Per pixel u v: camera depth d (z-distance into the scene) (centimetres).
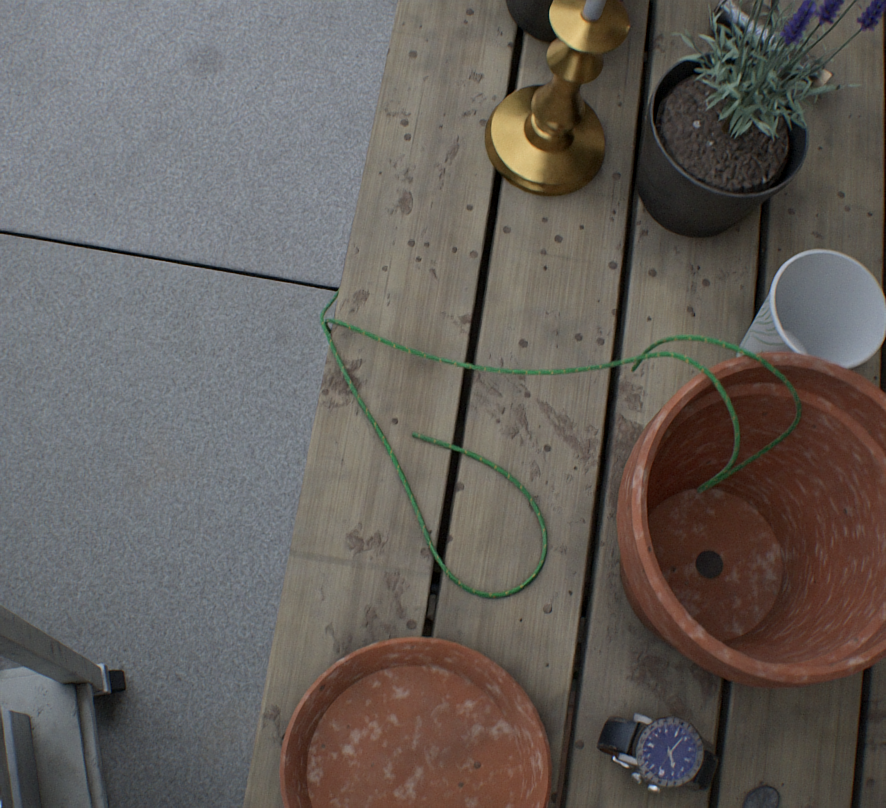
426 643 76.7
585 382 85.7
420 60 92.2
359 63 190.1
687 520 82.6
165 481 167.9
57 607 161.4
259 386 173.1
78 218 178.2
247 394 172.6
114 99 184.5
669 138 82.0
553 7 76.0
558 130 87.0
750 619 80.9
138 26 188.7
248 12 191.2
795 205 91.5
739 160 82.0
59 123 182.5
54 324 173.0
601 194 90.2
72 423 169.1
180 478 168.2
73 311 173.9
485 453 83.5
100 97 184.4
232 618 163.3
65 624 160.9
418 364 85.0
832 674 64.2
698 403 71.9
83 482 166.8
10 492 165.4
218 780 156.8
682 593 81.0
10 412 168.7
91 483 166.8
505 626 80.2
